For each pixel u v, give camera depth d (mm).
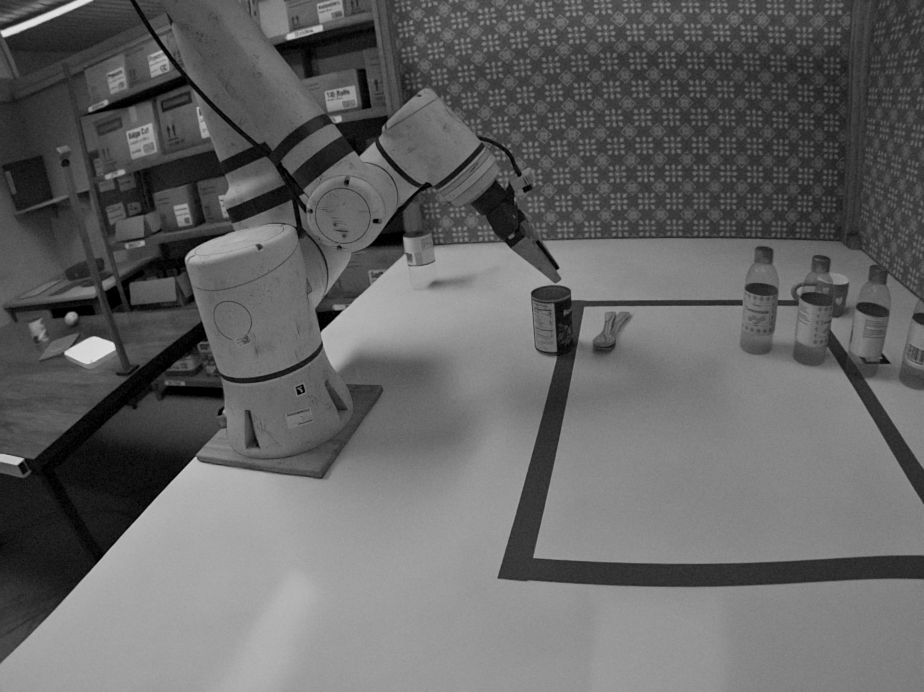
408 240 1245
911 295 947
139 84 2138
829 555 455
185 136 2198
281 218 801
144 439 2559
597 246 1443
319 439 746
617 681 393
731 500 561
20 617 1494
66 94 2682
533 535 568
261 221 799
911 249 950
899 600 388
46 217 3136
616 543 538
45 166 2968
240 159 776
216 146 782
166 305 2664
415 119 743
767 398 721
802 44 1103
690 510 561
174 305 2652
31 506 2077
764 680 358
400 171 779
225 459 740
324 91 2010
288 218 806
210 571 557
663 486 603
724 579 466
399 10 1336
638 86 1284
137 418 2769
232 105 742
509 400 818
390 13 1336
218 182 2308
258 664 442
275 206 795
